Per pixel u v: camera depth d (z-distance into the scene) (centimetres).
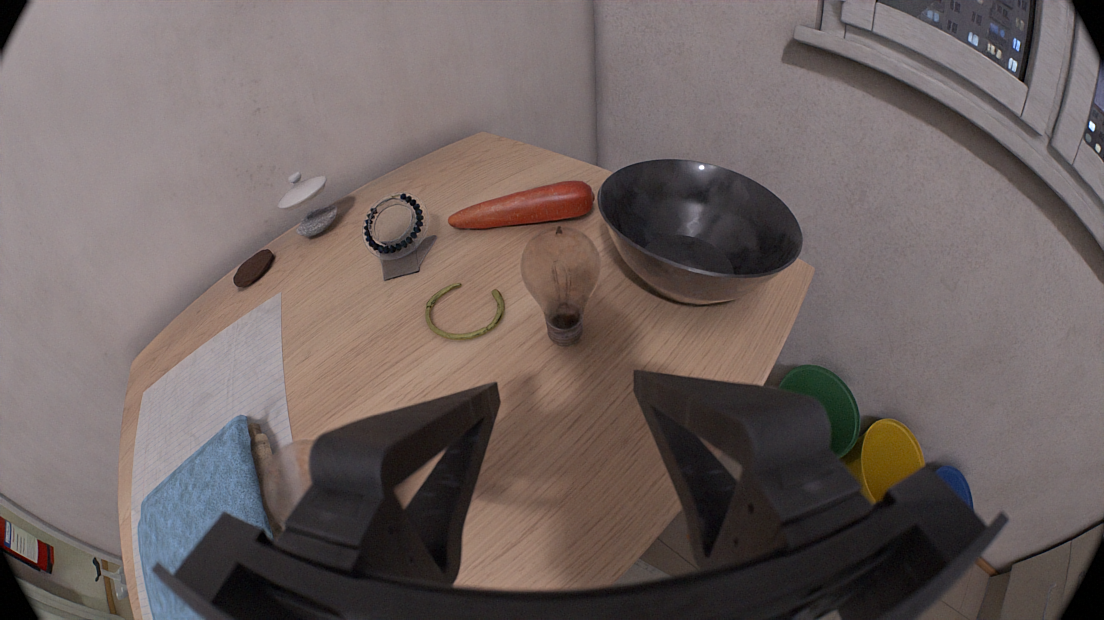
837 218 49.4
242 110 29.3
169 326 30.5
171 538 9.8
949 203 28.2
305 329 27.8
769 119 49.8
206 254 34.4
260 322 28.9
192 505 12.2
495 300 28.4
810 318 65.6
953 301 33.3
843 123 38.8
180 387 22.9
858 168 40.9
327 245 37.5
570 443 19.6
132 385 22.7
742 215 28.1
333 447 5.6
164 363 25.5
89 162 12.2
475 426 10.8
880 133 34.0
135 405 20.5
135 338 26.9
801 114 44.3
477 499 17.5
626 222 29.6
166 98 19.0
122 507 11.1
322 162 43.2
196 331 29.1
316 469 5.3
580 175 42.7
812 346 68.4
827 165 45.7
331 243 37.7
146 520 9.7
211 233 33.9
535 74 61.9
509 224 34.7
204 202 31.0
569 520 16.4
